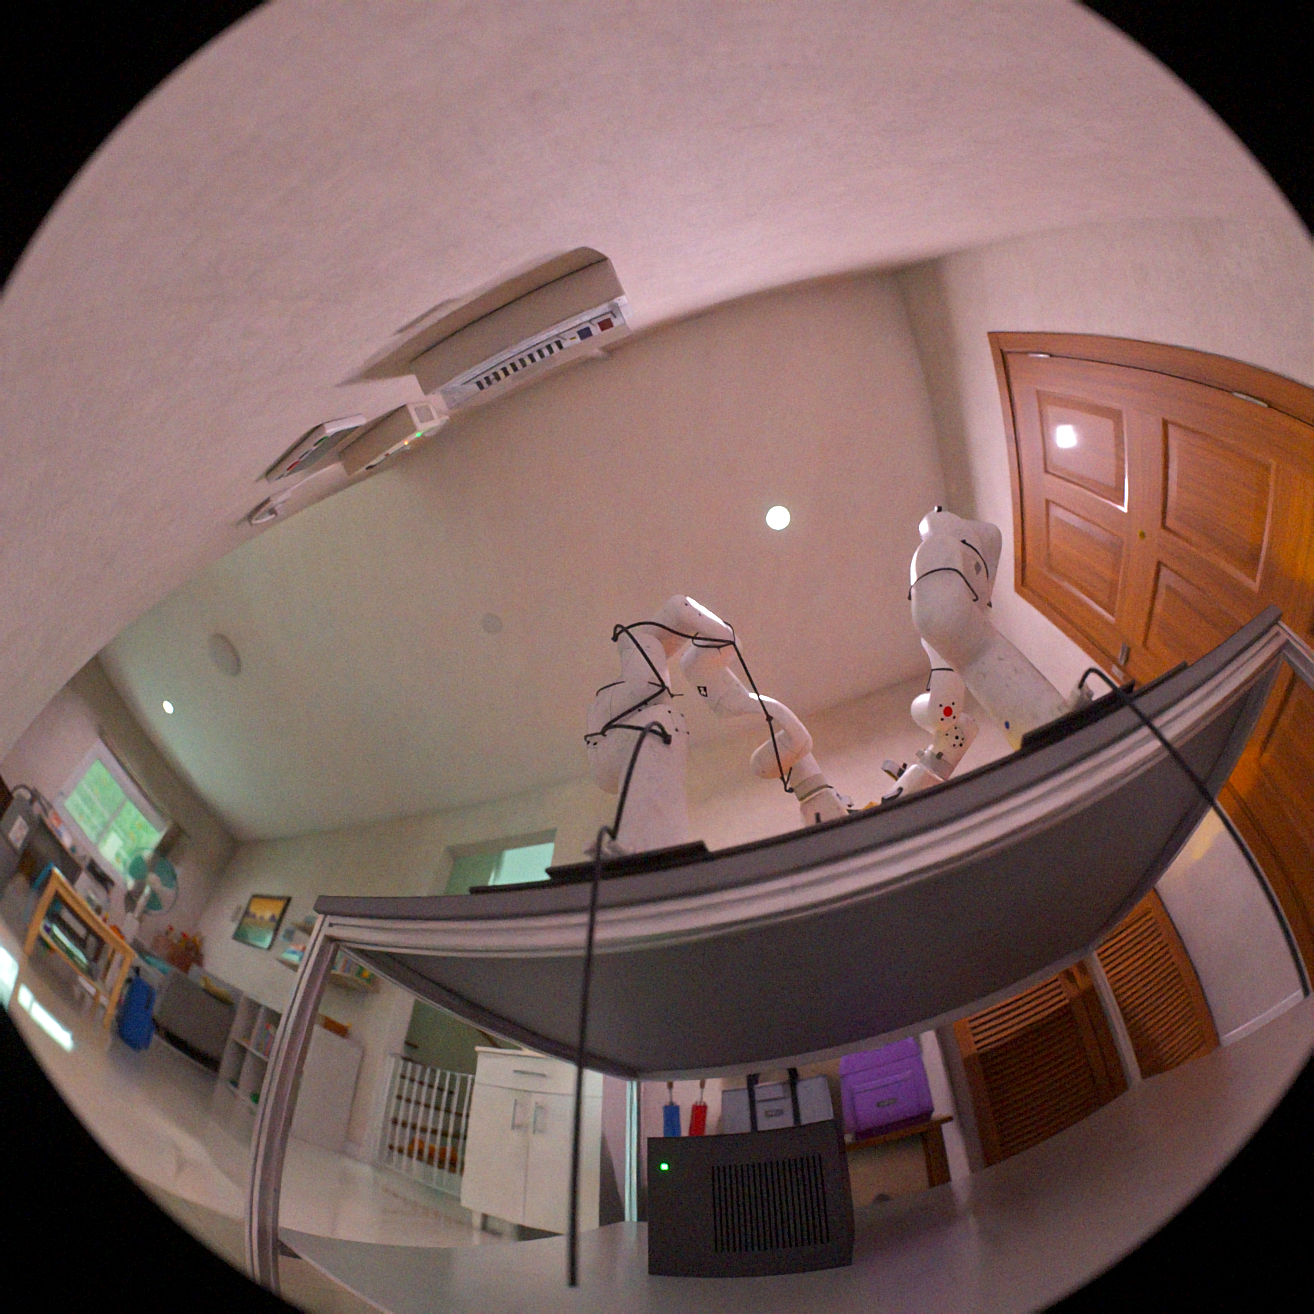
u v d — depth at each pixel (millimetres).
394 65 61
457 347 607
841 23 81
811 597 2409
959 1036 901
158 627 2359
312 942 443
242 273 149
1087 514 1088
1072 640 1358
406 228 237
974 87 124
